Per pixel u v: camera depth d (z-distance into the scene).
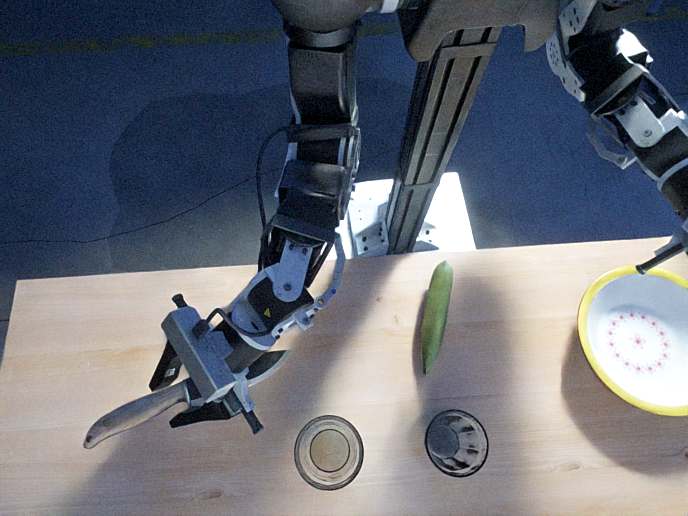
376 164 1.691
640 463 0.639
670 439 0.650
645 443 0.648
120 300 0.726
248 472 0.636
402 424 0.658
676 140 0.475
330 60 0.446
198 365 0.417
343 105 0.497
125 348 0.698
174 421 0.509
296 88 0.476
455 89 0.548
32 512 0.619
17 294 0.730
